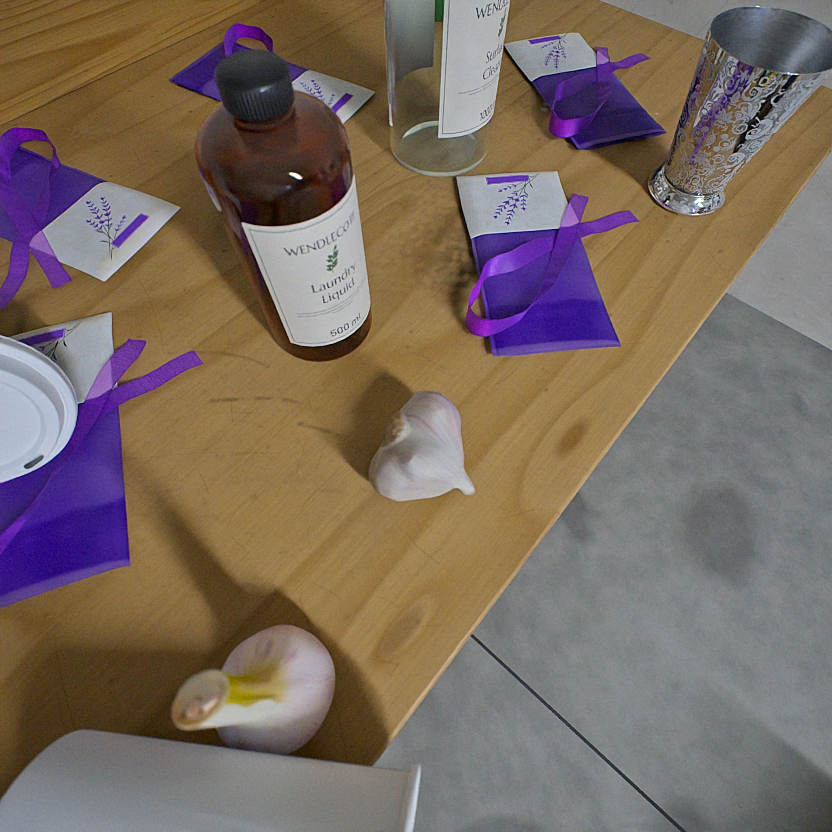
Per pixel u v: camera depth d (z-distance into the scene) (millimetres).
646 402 1322
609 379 326
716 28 332
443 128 378
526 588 1094
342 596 261
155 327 343
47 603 258
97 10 452
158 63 501
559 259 360
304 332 296
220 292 359
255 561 269
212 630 253
